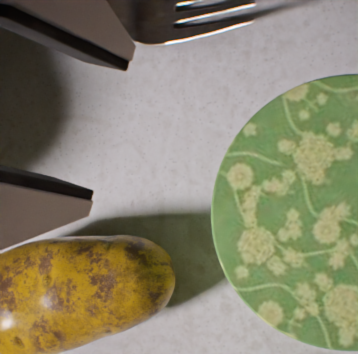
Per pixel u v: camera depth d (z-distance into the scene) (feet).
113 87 1.045
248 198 0.720
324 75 0.975
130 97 1.038
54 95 1.066
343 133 0.702
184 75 1.021
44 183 0.438
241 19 1.006
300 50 0.984
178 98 1.021
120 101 1.042
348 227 0.696
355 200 0.696
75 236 0.981
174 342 1.005
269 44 0.995
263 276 0.713
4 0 0.377
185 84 1.020
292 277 0.706
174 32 1.011
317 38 0.980
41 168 1.065
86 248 0.942
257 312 0.713
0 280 0.956
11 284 0.949
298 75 0.983
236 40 1.006
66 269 0.928
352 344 0.690
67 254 0.938
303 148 0.710
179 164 1.016
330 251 0.699
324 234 0.701
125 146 1.036
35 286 0.937
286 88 0.986
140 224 1.025
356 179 0.697
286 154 0.714
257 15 1.001
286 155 0.714
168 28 1.016
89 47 0.437
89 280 0.922
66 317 0.928
